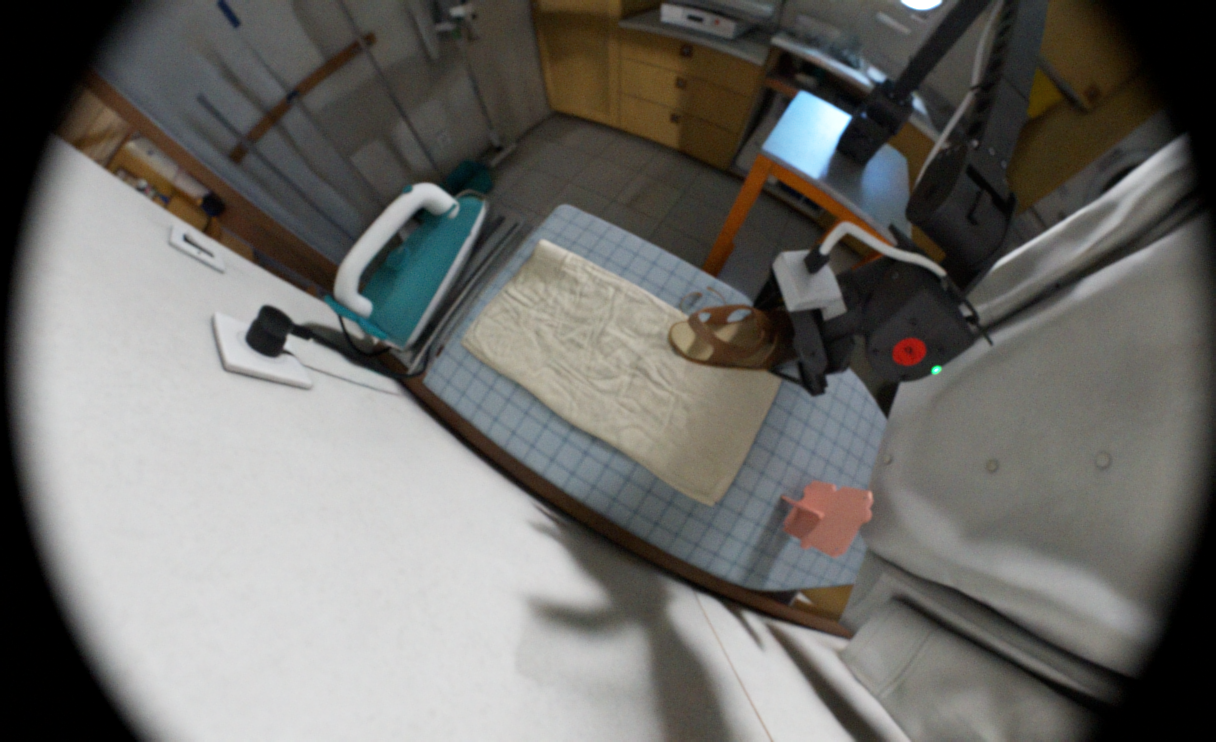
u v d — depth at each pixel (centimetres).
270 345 14.1
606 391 35.6
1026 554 6.0
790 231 147.0
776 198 151.7
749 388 35.7
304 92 46.2
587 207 148.5
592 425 34.5
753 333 31.1
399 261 32.1
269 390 13.0
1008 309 14.2
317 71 44.8
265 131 42.4
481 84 112.8
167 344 5.6
